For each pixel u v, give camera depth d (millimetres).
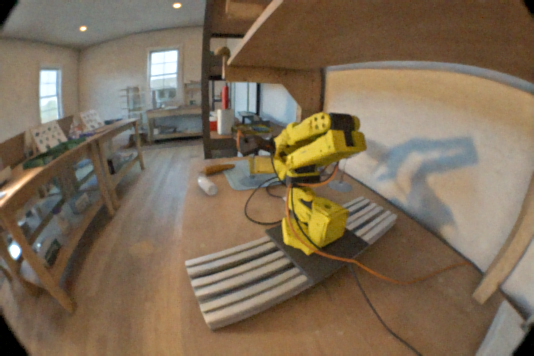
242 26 1192
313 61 500
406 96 409
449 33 108
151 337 610
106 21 2030
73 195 1301
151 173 2614
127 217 1576
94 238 1190
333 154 213
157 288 942
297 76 715
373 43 247
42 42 1052
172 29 3634
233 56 485
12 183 323
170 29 3615
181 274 263
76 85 3047
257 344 168
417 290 214
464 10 54
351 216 385
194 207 452
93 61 3077
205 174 618
